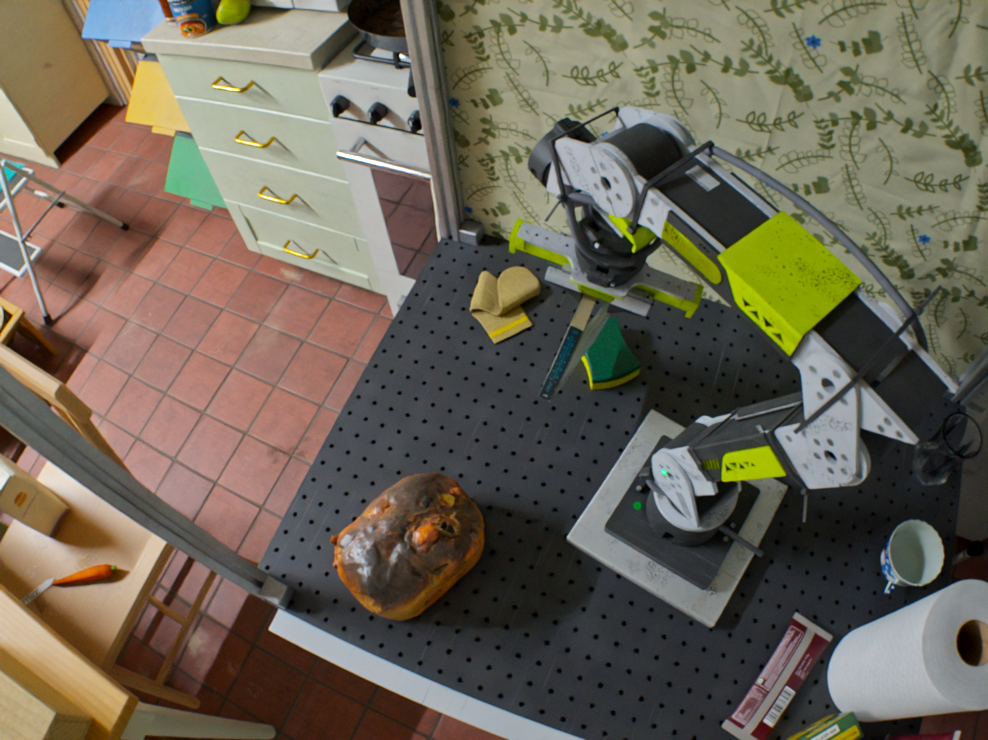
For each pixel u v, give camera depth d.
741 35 0.594
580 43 0.683
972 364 0.805
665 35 0.632
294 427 1.754
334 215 1.573
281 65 1.161
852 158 0.655
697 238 0.422
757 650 0.716
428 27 0.708
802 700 0.679
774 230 0.421
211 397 1.812
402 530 0.716
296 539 0.814
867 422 0.376
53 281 2.090
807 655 0.692
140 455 1.731
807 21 0.546
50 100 2.238
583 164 0.482
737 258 0.410
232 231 2.125
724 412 0.871
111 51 2.316
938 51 0.500
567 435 0.868
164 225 2.169
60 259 2.139
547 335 0.950
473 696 0.712
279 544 0.811
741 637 0.725
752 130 0.688
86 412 0.845
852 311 0.393
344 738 1.356
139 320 1.966
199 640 1.472
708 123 0.707
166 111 1.655
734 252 0.413
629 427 0.869
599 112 0.758
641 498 0.788
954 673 0.474
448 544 0.713
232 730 1.141
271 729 1.344
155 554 1.126
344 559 0.718
